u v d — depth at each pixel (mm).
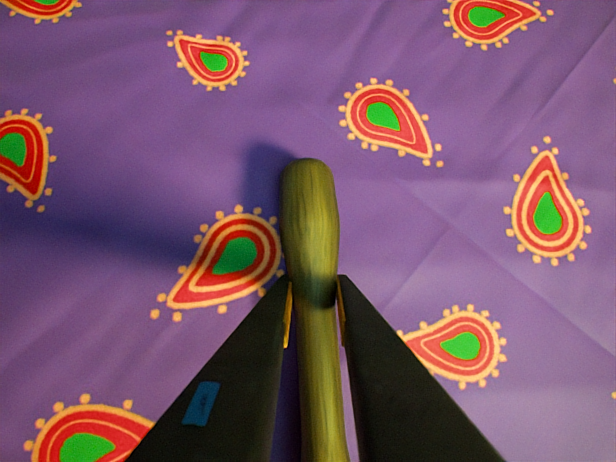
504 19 237
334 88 219
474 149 214
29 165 199
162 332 182
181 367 179
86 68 214
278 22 228
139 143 205
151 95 212
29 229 191
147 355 179
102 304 184
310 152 209
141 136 206
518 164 213
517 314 193
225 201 199
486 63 229
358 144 211
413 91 221
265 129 211
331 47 226
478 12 238
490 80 226
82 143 203
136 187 199
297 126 212
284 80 219
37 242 189
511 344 189
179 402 94
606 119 223
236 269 191
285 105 215
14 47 215
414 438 82
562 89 227
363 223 200
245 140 208
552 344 190
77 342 179
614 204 210
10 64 213
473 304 193
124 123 207
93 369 176
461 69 227
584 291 197
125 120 208
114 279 187
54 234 191
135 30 222
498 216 205
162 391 176
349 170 207
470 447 80
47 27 220
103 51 218
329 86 219
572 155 216
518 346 189
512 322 191
